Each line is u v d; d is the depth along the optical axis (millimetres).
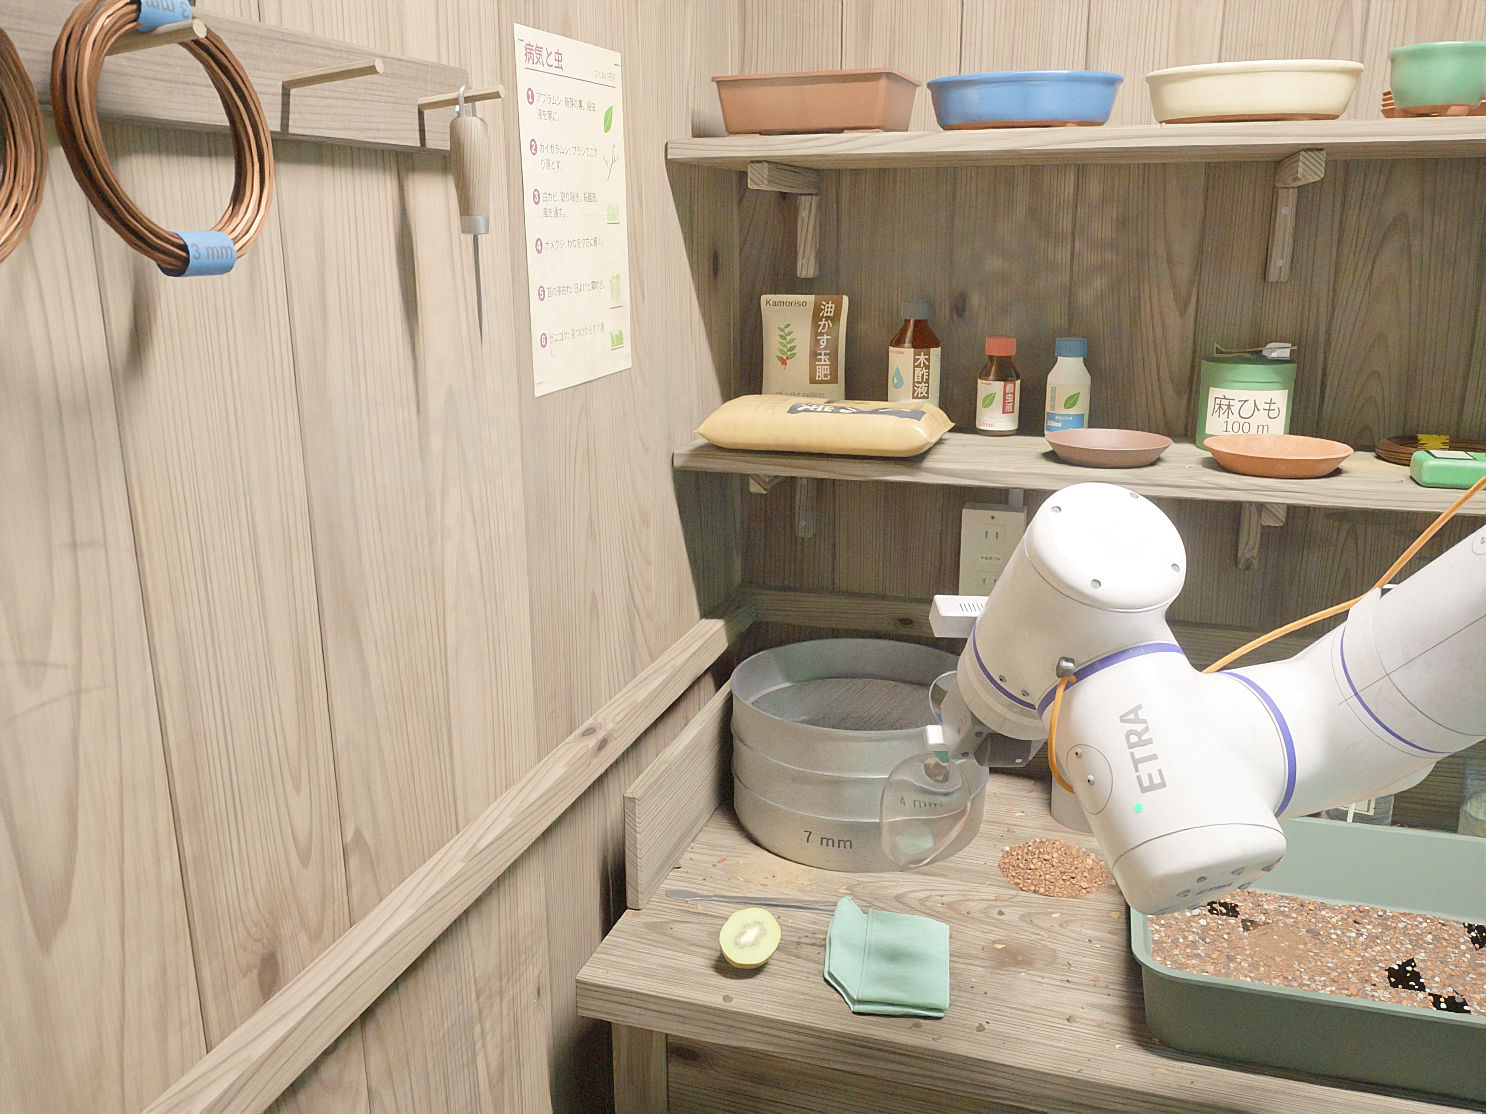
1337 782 749
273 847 751
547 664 1096
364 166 787
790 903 1220
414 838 905
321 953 806
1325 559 1403
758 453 1324
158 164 623
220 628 692
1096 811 729
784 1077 1114
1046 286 1423
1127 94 1346
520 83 969
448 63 871
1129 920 1201
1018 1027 1041
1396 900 1205
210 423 673
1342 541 1392
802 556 1603
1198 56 1315
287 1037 730
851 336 1510
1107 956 1142
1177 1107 961
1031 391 1458
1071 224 1397
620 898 1308
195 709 678
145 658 640
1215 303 1372
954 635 965
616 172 1154
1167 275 1379
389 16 800
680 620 1422
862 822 1269
